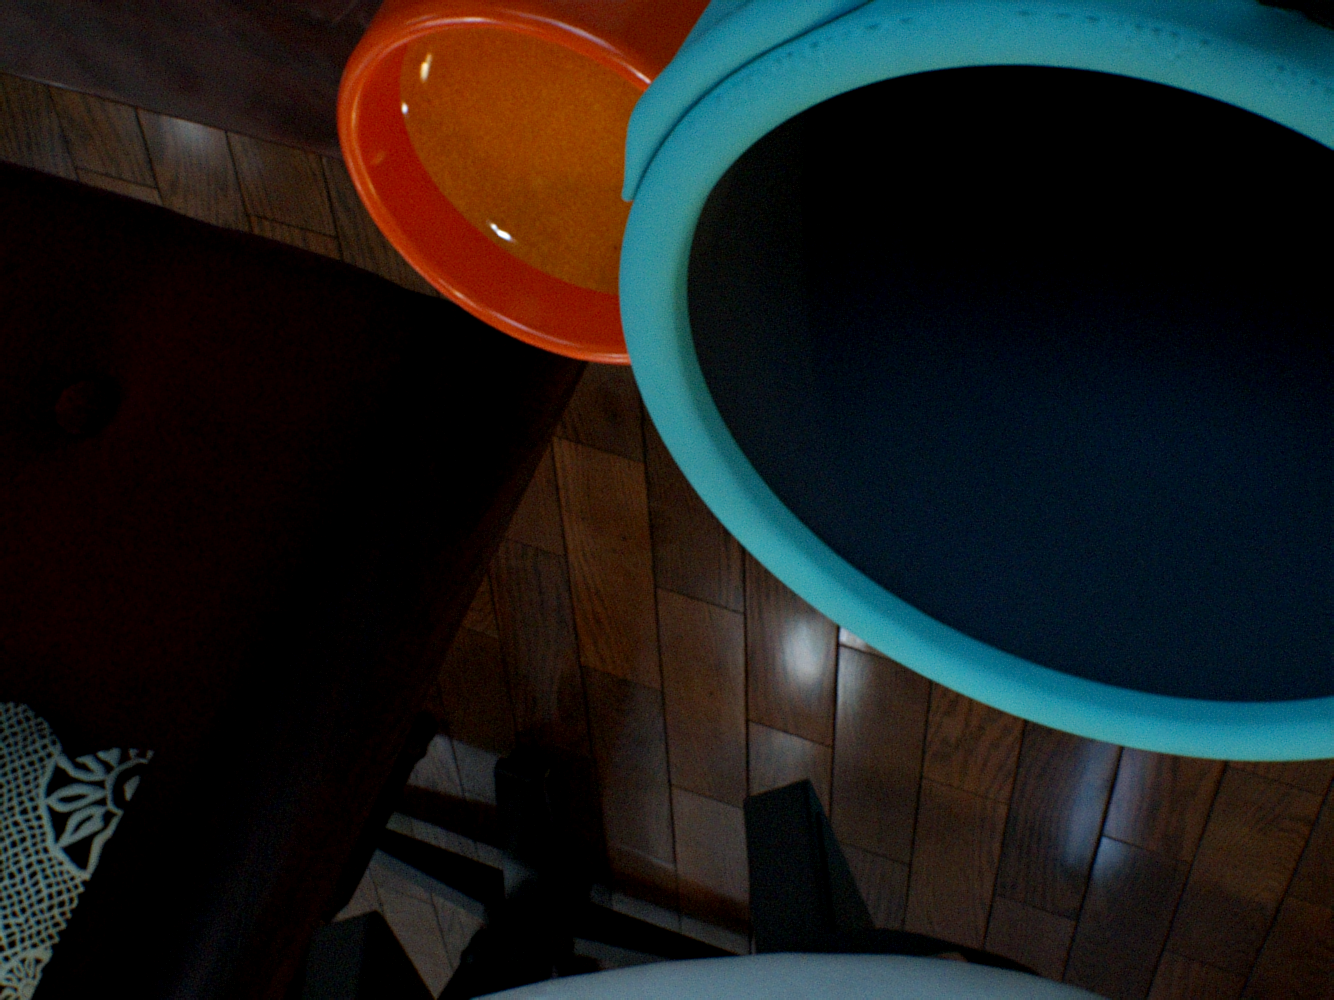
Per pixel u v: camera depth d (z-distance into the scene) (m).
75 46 0.369
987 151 0.218
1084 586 0.194
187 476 0.609
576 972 2.199
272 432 0.616
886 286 0.202
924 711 1.606
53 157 1.521
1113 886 1.688
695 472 0.182
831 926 0.114
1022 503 0.200
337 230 1.452
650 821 1.929
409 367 0.644
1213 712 0.181
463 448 0.619
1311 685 0.178
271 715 0.586
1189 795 1.547
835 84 0.142
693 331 0.174
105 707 0.579
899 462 0.197
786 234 0.189
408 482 0.616
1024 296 0.213
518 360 0.631
